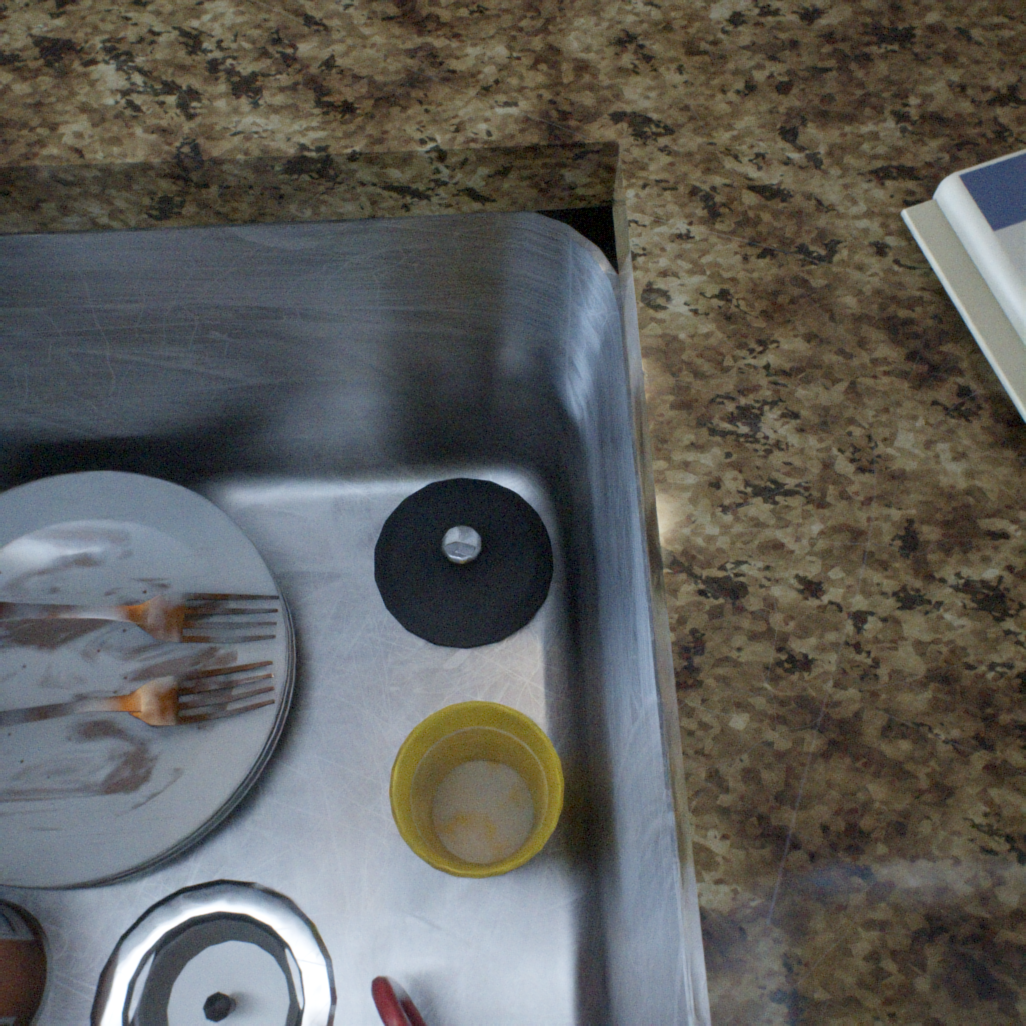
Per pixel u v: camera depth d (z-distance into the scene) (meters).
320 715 0.585
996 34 0.428
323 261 0.469
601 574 0.497
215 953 0.570
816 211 0.401
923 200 0.402
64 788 0.549
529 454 0.610
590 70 0.425
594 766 0.537
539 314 0.498
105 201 0.431
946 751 0.332
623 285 0.423
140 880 0.557
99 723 0.561
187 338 0.513
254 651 0.564
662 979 0.382
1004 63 0.423
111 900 0.554
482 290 0.491
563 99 0.420
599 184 0.435
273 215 0.444
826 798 0.328
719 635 0.346
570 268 0.459
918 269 0.392
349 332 0.515
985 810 0.326
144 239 0.452
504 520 0.615
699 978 0.323
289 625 0.583
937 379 0.376
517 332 0.517
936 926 0.315
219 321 0.503
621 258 0.425
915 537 0.356
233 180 0.423
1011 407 0.372
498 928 0.547
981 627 0.346
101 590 0.586
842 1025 0.307
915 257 0.394
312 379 0.548
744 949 0.314
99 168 0.414
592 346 0.481
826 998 0.309
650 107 0.418
